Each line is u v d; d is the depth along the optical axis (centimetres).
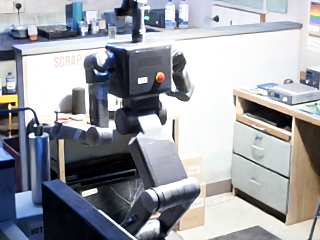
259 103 438.0
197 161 422.0
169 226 348.8
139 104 324.3
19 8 605.2
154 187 316.1
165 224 351.2
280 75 485.6
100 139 308.0
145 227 347.9
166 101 440.3
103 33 616.4
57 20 635.8
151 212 315.2
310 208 441.2
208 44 446.5
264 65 475.6
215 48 450.2
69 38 590.8
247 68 468.4
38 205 169.0
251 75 471.7
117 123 327.9
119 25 648.4
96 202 405.9
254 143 448.6
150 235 347.0
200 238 417.1
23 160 405.8
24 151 401.9
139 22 319.4
